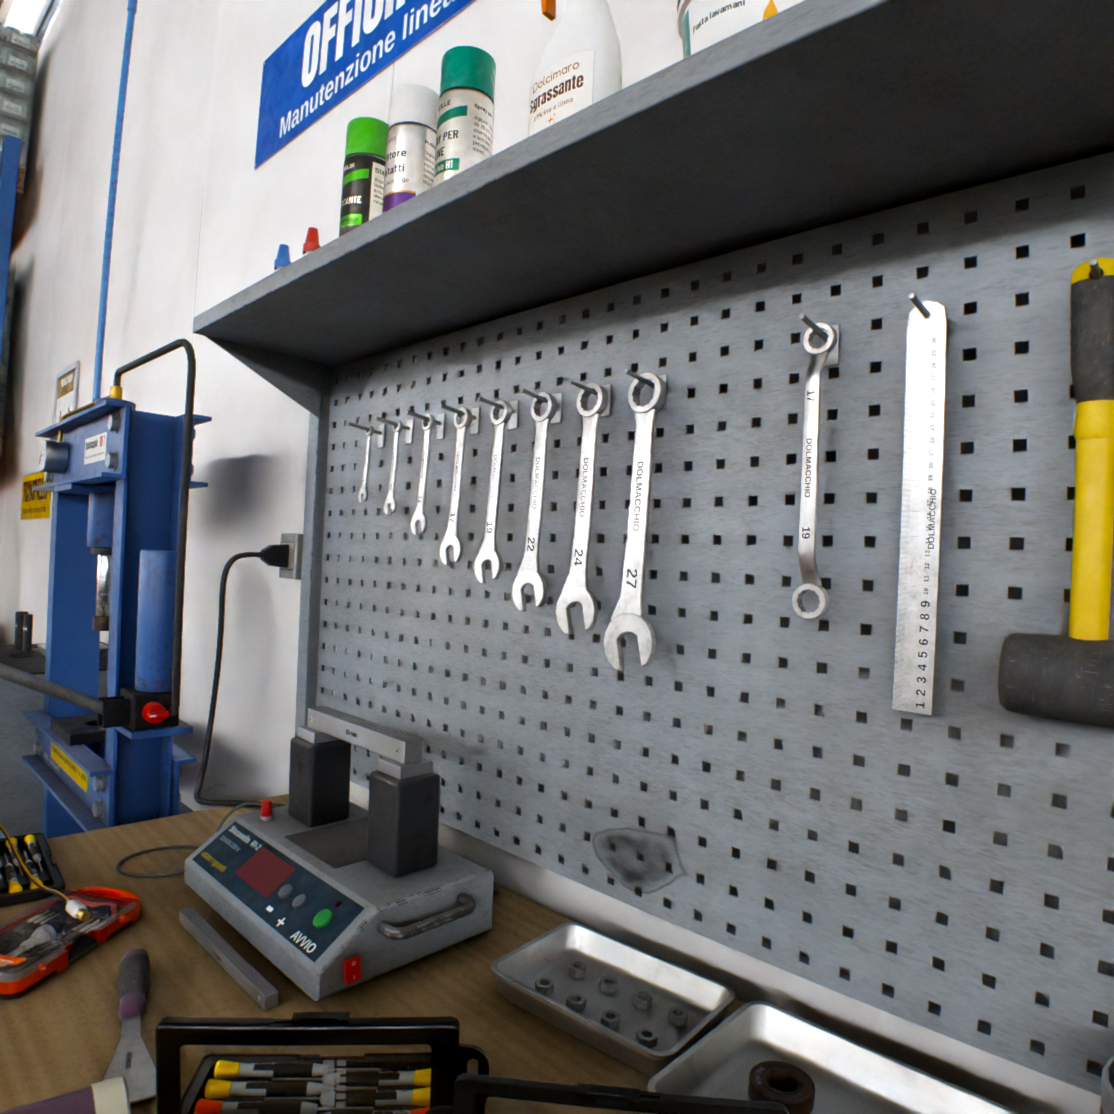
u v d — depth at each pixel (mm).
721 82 478
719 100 498
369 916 709
